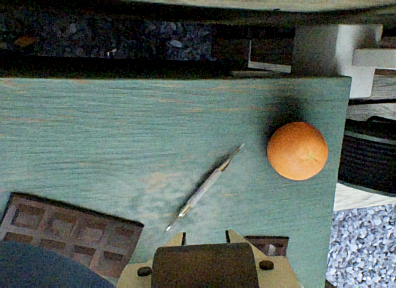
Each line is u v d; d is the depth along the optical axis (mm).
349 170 818
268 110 436
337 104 467
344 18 684
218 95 409
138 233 411
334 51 477
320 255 520
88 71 462
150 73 475
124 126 381
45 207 369
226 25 1074
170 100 391
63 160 369
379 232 1467
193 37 1032
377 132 779
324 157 414
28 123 350
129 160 392
